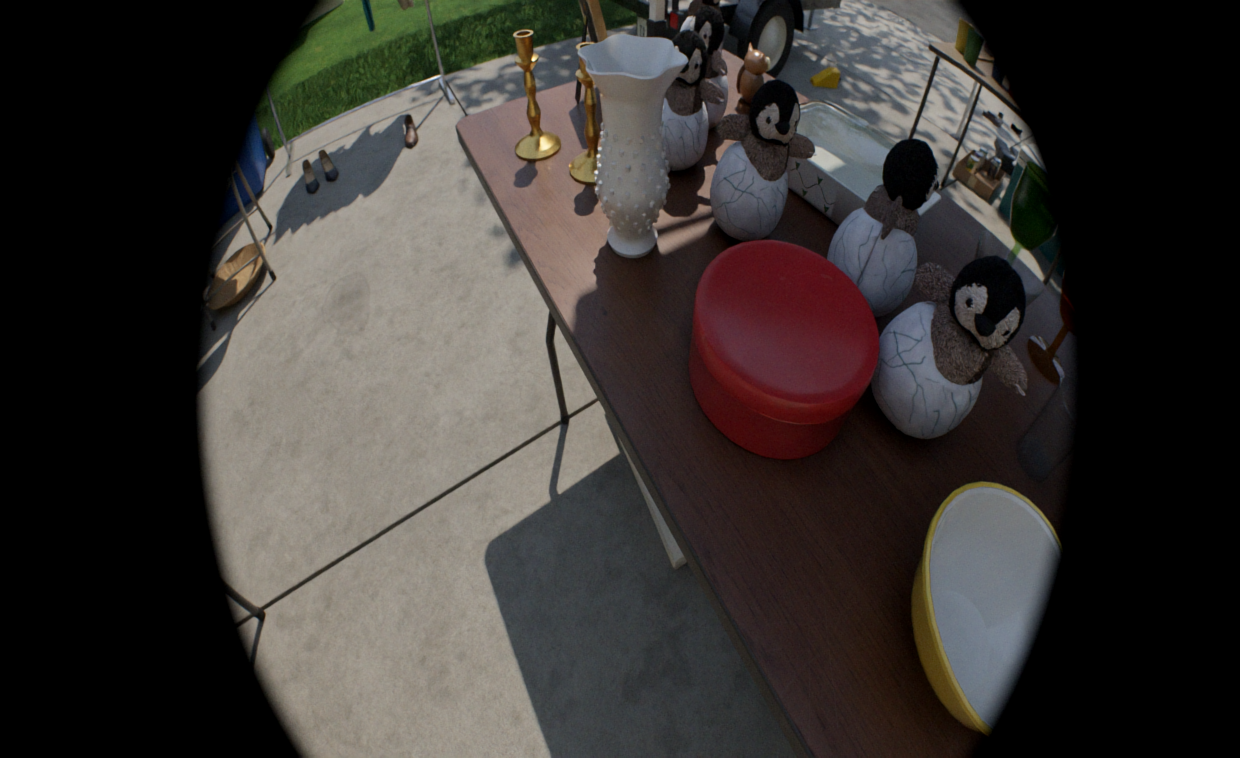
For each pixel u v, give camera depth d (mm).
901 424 389
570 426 1299
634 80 387
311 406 1326
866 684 294
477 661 946
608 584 1051
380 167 2194
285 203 2052
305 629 951
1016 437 410
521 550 1093
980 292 293
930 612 241
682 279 535
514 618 1002
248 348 1471
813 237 589
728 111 812
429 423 1299
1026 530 282
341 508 1136
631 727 883
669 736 874
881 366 393
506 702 903
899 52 3594
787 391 342
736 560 347
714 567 344
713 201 552
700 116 610
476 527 1123
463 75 2920
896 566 342
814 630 316
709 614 1014
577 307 506
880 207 429
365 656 933
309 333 1509
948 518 293
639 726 885
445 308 1575
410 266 1713
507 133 754
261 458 1211
